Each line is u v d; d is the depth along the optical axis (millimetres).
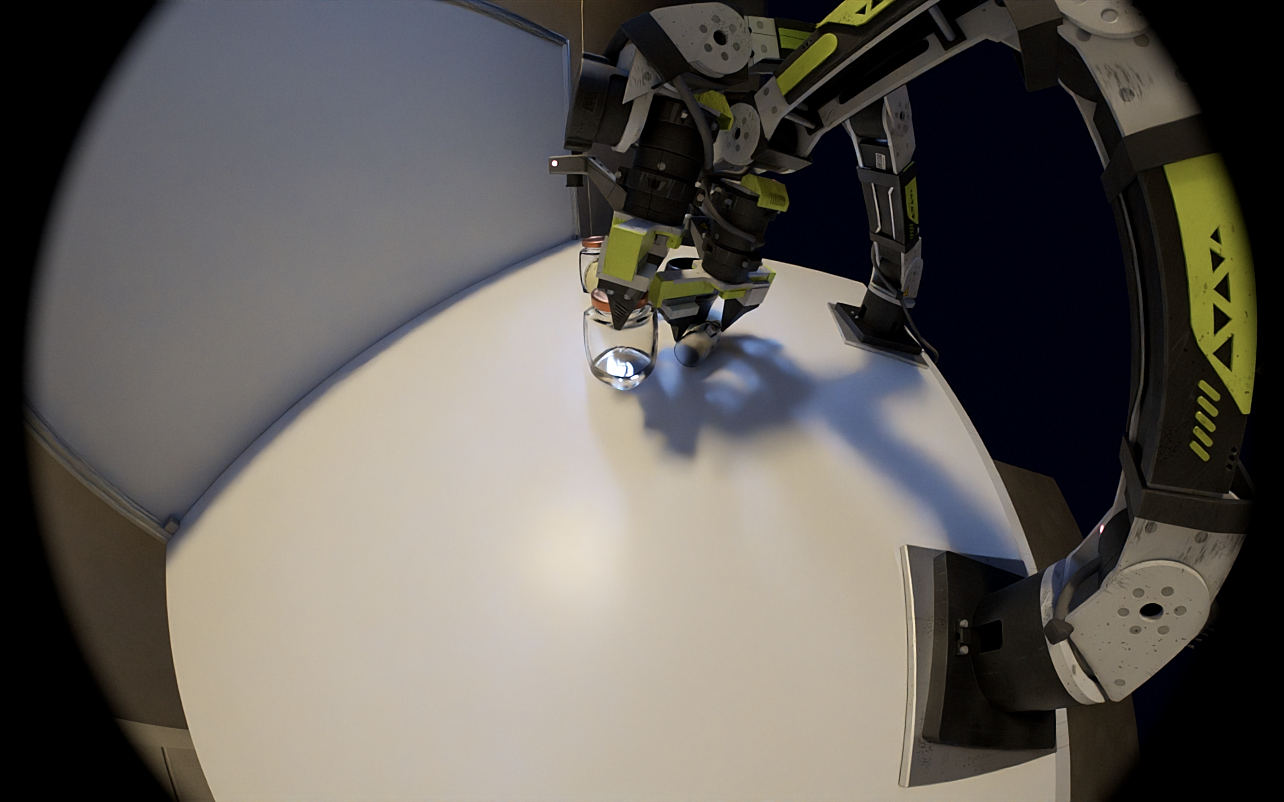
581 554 184
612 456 252
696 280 290
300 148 175
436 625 132
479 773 67
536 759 81
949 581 121
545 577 170
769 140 172
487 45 347
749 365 360
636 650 136
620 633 144
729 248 263
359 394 309
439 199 454
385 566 154
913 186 224
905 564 153
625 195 210
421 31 220
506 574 168
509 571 170
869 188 268
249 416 211
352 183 280
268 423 243
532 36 422
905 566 152
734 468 242
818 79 105
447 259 531
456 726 86
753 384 331
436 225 473
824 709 96
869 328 418
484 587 159
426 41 241
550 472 237
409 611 134
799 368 358
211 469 148
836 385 331
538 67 498
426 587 150
